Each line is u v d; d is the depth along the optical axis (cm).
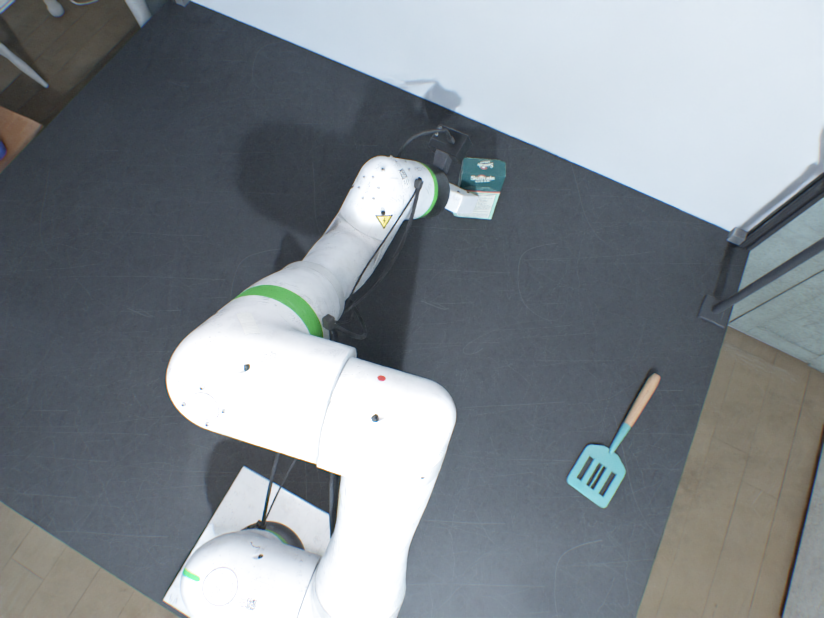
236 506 97.5
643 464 103.8
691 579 170.7
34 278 113.7
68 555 167.4
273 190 123.5
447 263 118.1
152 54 137.3
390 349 110.6
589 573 96.5
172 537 96.4
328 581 64.1
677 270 119.4
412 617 93.0
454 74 122.7
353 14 121.3
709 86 95.3
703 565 172.4
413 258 118.3
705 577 171.1
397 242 119.6
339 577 62.3
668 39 91.5
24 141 170.6
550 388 108.7
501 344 111.8
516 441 104.7
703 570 171.8
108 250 116.7
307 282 64.7
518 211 123.5
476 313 114.1
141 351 108.7
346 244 81.9
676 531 175.9
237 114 131.1
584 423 106.3
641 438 105.6
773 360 198.7
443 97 131.0
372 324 112.4
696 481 182.0
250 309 54.9
